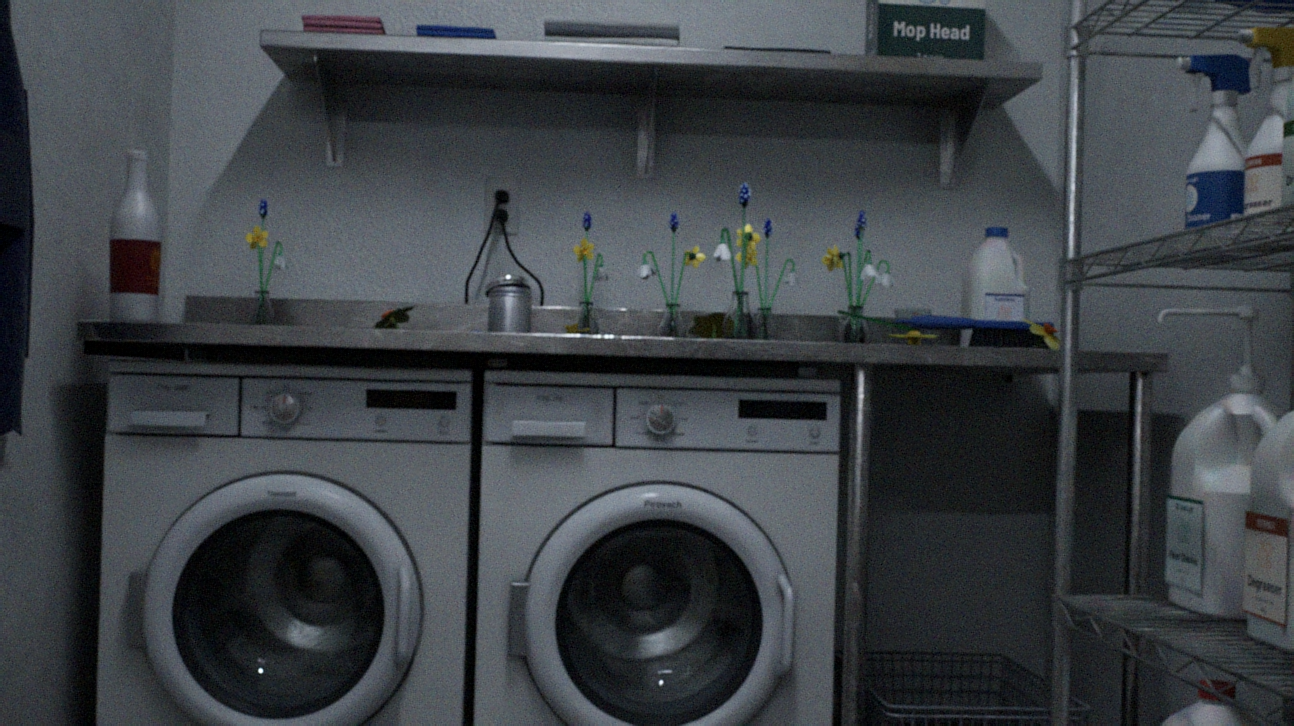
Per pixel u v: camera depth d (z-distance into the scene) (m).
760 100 2.985
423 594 2.336
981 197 3.011
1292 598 1.512
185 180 2.912
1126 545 2.367
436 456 2.338
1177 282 2.418
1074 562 2.857
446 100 2.945
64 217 2.303
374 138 2.936
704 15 2.979
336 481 2.330
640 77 2.793
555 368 2.955
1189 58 1.833
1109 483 2.689
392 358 2.935
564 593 2.299
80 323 2.220
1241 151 1.808
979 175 3.011
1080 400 2.850
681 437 2.338
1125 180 2.654
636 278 2.966
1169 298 2.448
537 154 2.956
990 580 3.006
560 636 2.297
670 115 2.973
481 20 2.951
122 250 2.269
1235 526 1.740
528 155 2.955
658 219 2.970
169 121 2.900
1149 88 2.557
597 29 2.690
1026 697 2.709
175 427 2.309
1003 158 3.015
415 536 2.335
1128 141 2.645
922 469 2.999
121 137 2.588
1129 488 2.363
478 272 2.947
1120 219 2.672
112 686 2.304
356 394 2.327
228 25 2.920
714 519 2.296
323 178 2.929
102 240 2.498
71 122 2.323
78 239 2.373
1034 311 3.016
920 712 2.995
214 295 2.914
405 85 2.932
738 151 2.981
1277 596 1.533
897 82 2.772
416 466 2.336
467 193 2.946
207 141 2.915
